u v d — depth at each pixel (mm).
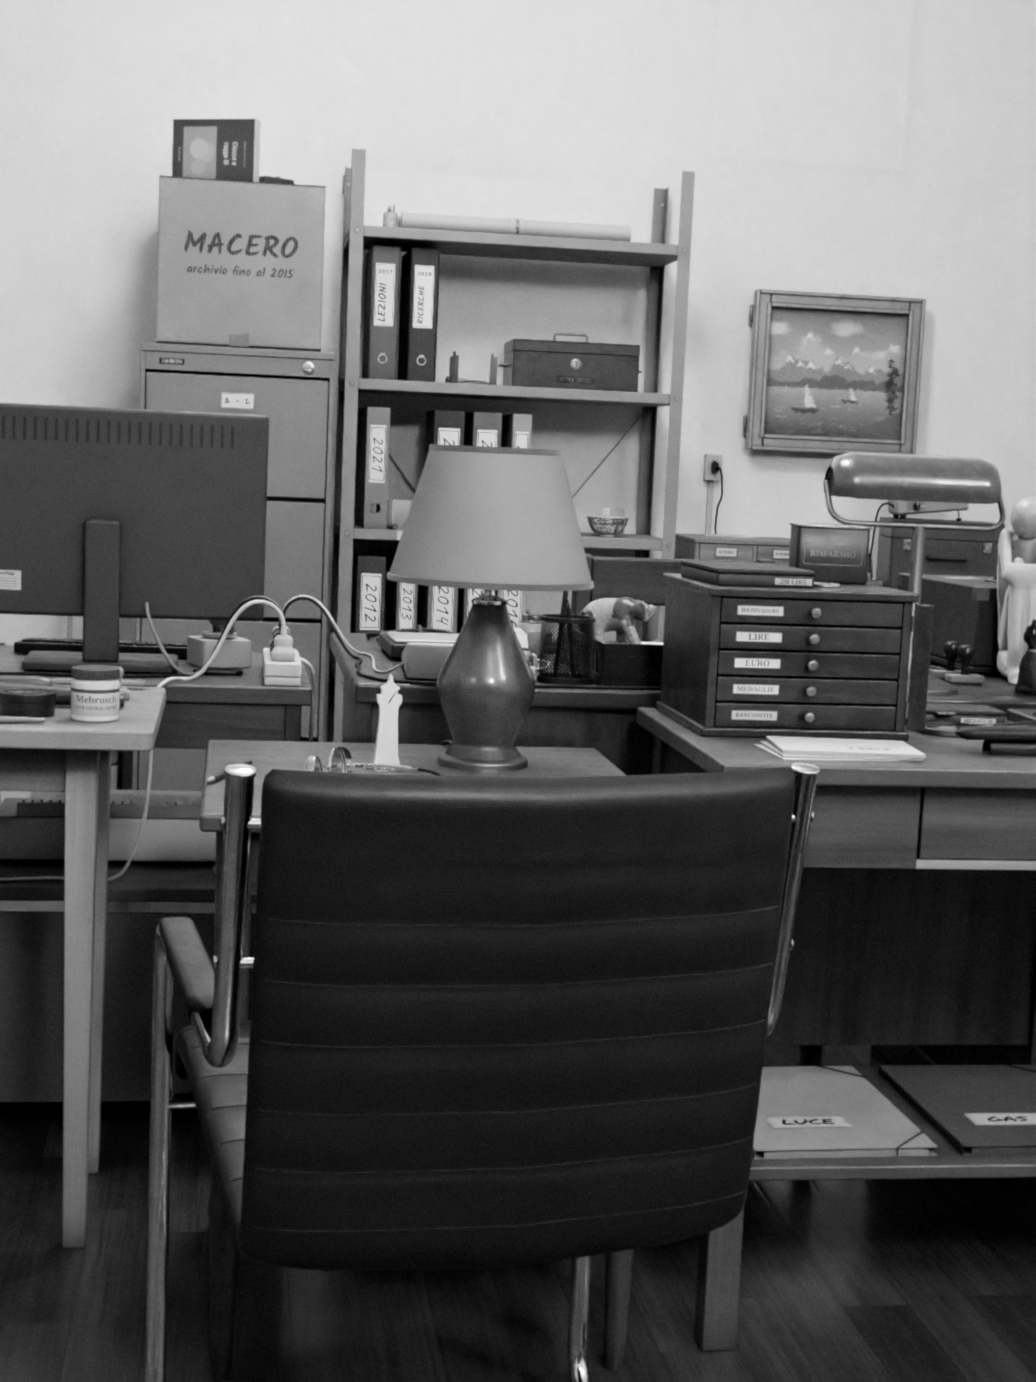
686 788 1581
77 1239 2608
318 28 5248
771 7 5417
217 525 3073
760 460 5580
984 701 2868
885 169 5523
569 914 1569
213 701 2951
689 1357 2371
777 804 1621
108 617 3044
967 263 5594
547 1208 1638
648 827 1573
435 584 2422
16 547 3027
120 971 2992
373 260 5026
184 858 3176
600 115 5387
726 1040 1660
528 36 5331
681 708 2614
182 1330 2382
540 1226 1643
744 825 1608
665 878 1592
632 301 5467
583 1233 1662
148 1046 3014
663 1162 1667
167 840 3168
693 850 1594
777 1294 2562
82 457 3025
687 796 1580
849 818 2335
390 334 5056
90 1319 2401
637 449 5524
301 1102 1568
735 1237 2374
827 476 2982
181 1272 2548
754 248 5498
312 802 1503
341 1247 1608
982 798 2355
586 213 5417
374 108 5296
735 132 5448
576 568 2475
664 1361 2357
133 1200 2782
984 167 5564
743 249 5494
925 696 2526
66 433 3016
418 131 5321
